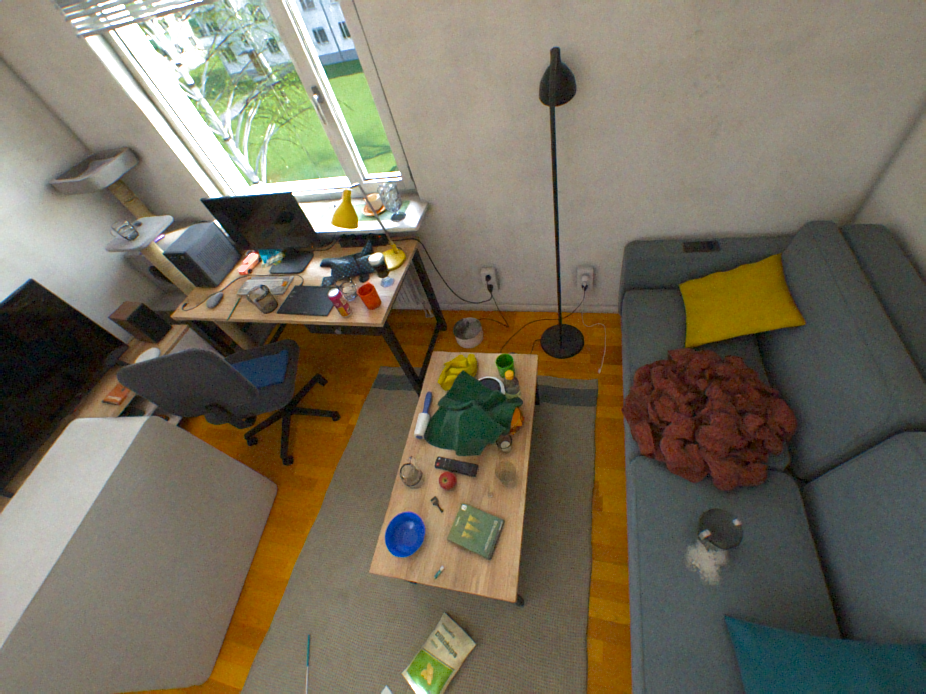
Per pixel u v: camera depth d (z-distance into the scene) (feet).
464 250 7.524
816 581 3.730
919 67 4.161
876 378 3.618
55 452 4.810
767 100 4.664
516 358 6.067
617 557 5.355
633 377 5.450
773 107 4.706
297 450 7.490
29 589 3.757
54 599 3.857
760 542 3.960
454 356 6.346
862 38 4.078
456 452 4.964
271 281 6.880
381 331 6.080
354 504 6.577
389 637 5.315
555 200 5.126
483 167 6.098
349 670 5.181
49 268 7.019
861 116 4.596
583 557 5.416
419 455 5.394
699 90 4.728
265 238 6.758
